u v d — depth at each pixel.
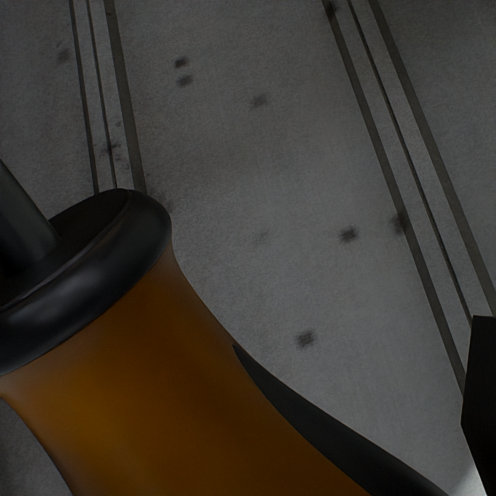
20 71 0.661
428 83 0.558
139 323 0.094
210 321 0.101
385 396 0.469
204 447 0.096
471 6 0.578
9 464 0.508
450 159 0.527
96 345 0.093
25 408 0.096
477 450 0.115
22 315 0.090
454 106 0.545
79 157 0.605
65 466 0.098
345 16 0.595
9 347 0.091
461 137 0.533
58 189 0.597
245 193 0.555
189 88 0.609
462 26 0.572
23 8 0.695
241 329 0.510
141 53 0.637
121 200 0.098
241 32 0.621
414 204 0.513
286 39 0.607
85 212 0.101
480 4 0.577
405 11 0.591
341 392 0.477
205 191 0.564
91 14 0.662
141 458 0.095
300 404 0.104
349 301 0.501
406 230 0.511
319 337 0.495
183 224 0.556
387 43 0.577
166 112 0.604
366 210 0.526
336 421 0.107
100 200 0.102
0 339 0.091
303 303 0.508
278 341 0.501
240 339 0.507
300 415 0.102
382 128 0.545
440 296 0.482
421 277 0.496
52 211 0.589
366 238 0.517
